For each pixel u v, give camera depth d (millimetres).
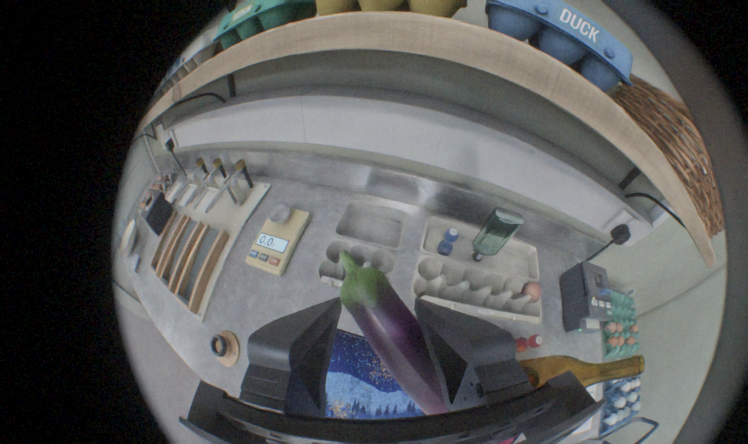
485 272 464
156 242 211
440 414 55
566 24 69
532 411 56
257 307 320
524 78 86
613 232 400
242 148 387
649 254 569
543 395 60
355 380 321
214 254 296
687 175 103
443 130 307
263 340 52
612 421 392
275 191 461
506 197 507
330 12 74
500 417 52
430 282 429
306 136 317
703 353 443
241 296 314
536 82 86
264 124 274
